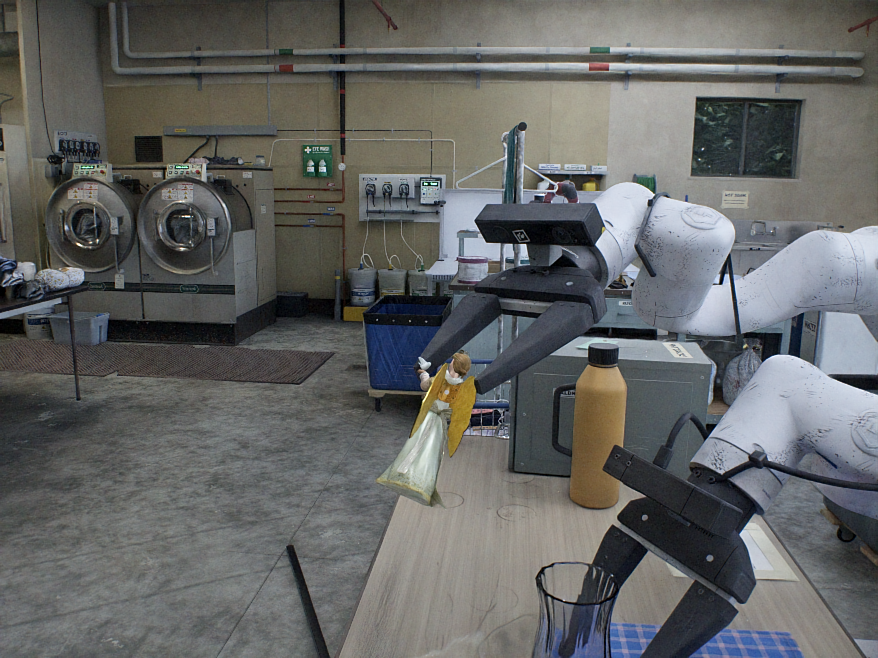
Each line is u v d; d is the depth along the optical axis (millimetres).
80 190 6399
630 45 7236
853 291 728
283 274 8127
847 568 2787
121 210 6401
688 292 737
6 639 2276
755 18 7082
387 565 1009
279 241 8057
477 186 7704
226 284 6450
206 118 7872
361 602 918
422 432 580
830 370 4153
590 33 7282
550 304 658
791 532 3089
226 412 4627
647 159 7466
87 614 2430
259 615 2456
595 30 7271
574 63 7182
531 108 7487
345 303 8053
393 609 904
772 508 3324
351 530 3080
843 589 2642
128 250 6450
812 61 7101
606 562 662
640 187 764
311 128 7772
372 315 4439
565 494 1250
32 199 6871
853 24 6989
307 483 3556
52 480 3522
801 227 7399
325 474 3670
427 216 7821
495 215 689
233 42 7683
